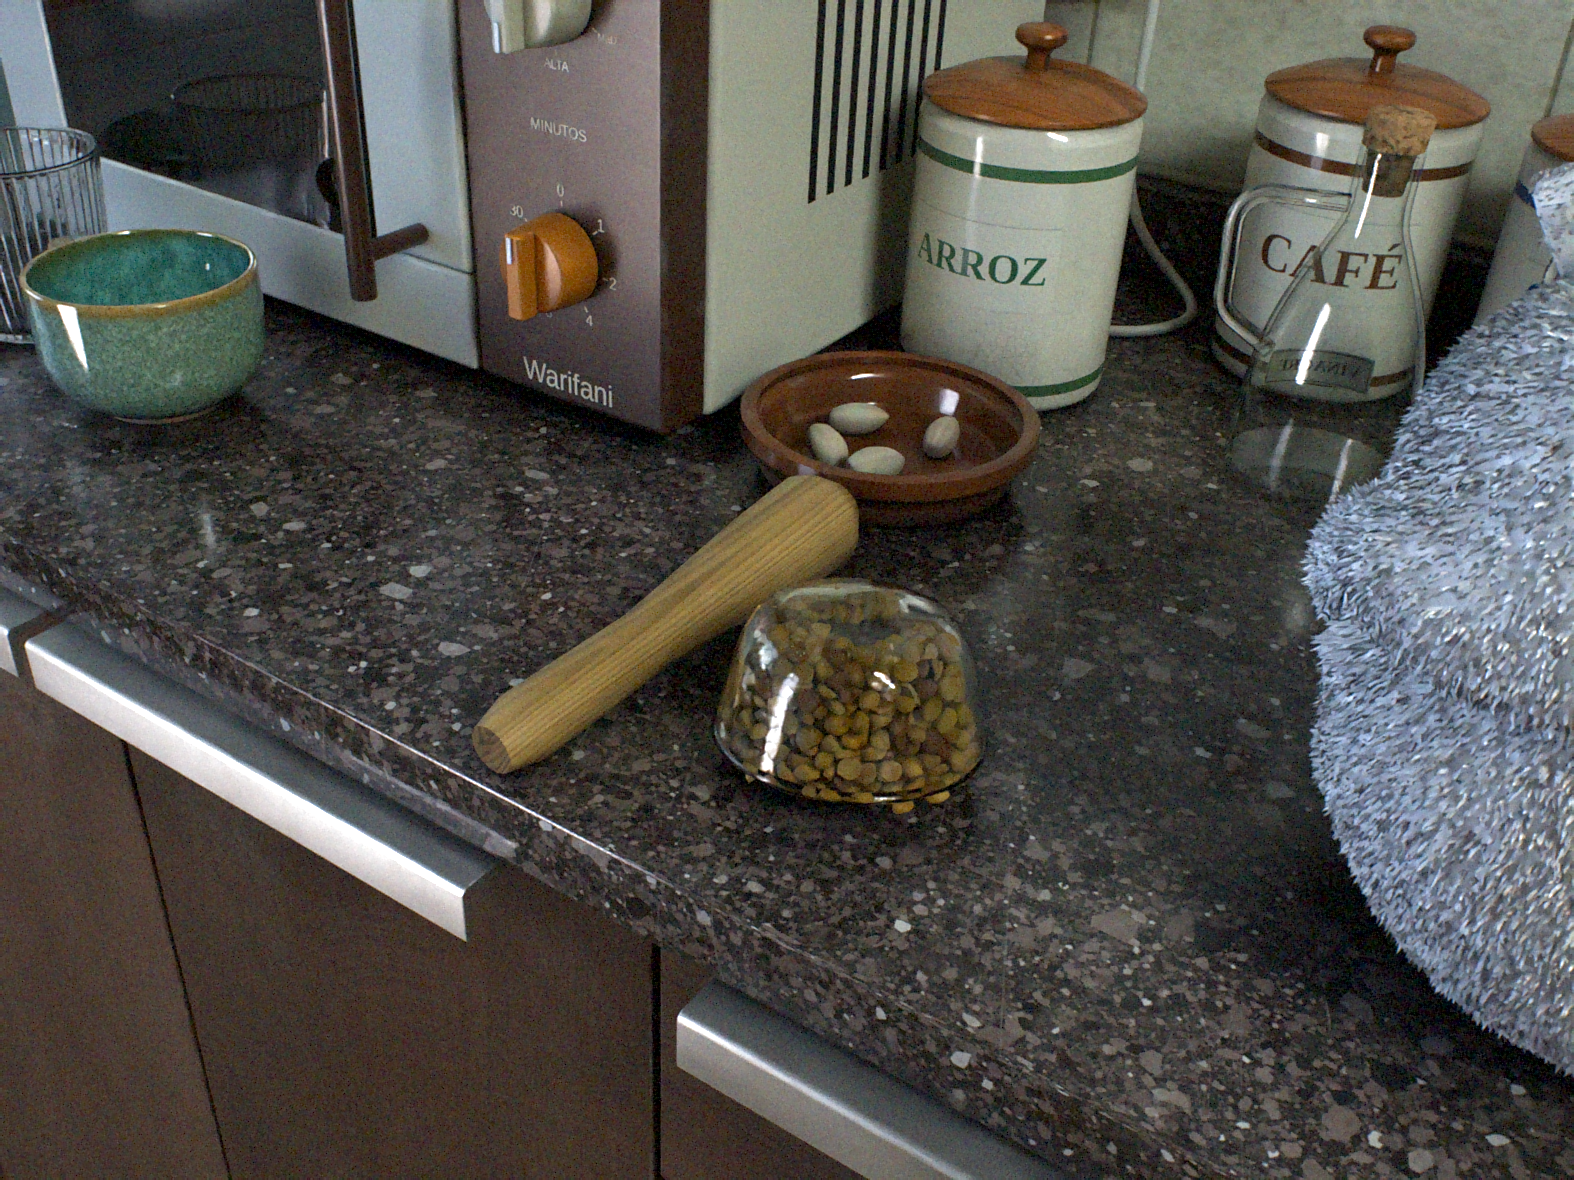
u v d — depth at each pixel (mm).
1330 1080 410
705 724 529
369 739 525
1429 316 762
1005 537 646
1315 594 443
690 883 463
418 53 660
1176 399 769
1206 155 883
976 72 696
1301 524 666
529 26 591
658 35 586
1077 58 901
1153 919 459
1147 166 896
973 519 658
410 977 626
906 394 727
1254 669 571
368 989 652
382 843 525
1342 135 701
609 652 519
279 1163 796
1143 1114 398
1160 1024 424
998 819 494
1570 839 342
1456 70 791
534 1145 628
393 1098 685
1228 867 479
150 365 661
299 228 756
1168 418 750
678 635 538
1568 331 343
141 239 725
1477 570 338
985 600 604
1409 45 711
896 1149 433
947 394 720
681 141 614
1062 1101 406
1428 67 797
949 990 432
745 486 674
